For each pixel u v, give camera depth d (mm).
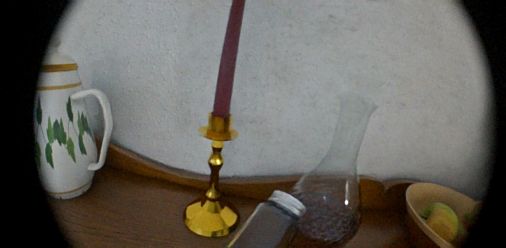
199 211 269
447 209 224
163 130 349
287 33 305
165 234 233
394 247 263
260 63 318
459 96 332
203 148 359
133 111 338
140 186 312
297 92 332
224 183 347
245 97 334
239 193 352
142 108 337
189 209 277
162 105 336
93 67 311
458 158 377
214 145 247
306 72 323
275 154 363
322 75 324
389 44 307
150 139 354
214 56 314
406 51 309
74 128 214
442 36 297
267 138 355
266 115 343
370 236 290
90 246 170
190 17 294
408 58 313
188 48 309
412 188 311
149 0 282
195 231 248
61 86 188
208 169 372
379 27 299
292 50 313
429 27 294
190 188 345
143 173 342
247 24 300
